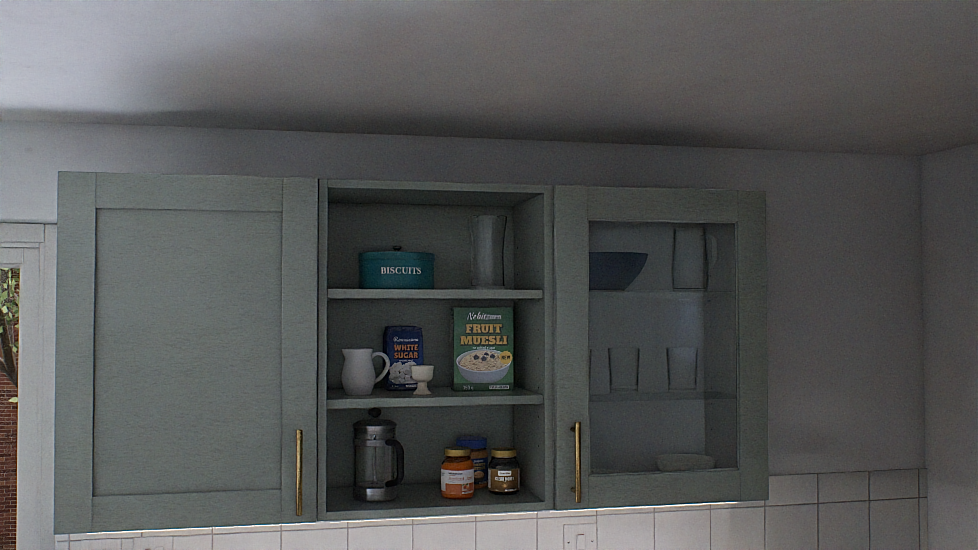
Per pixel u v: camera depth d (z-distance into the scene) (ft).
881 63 5.312
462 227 7.525
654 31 4.708
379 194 6.823
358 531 7.303
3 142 6.867
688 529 7.895
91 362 5.995
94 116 6.747
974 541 7.825
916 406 8.435
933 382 8.341
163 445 6.097
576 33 4.743
